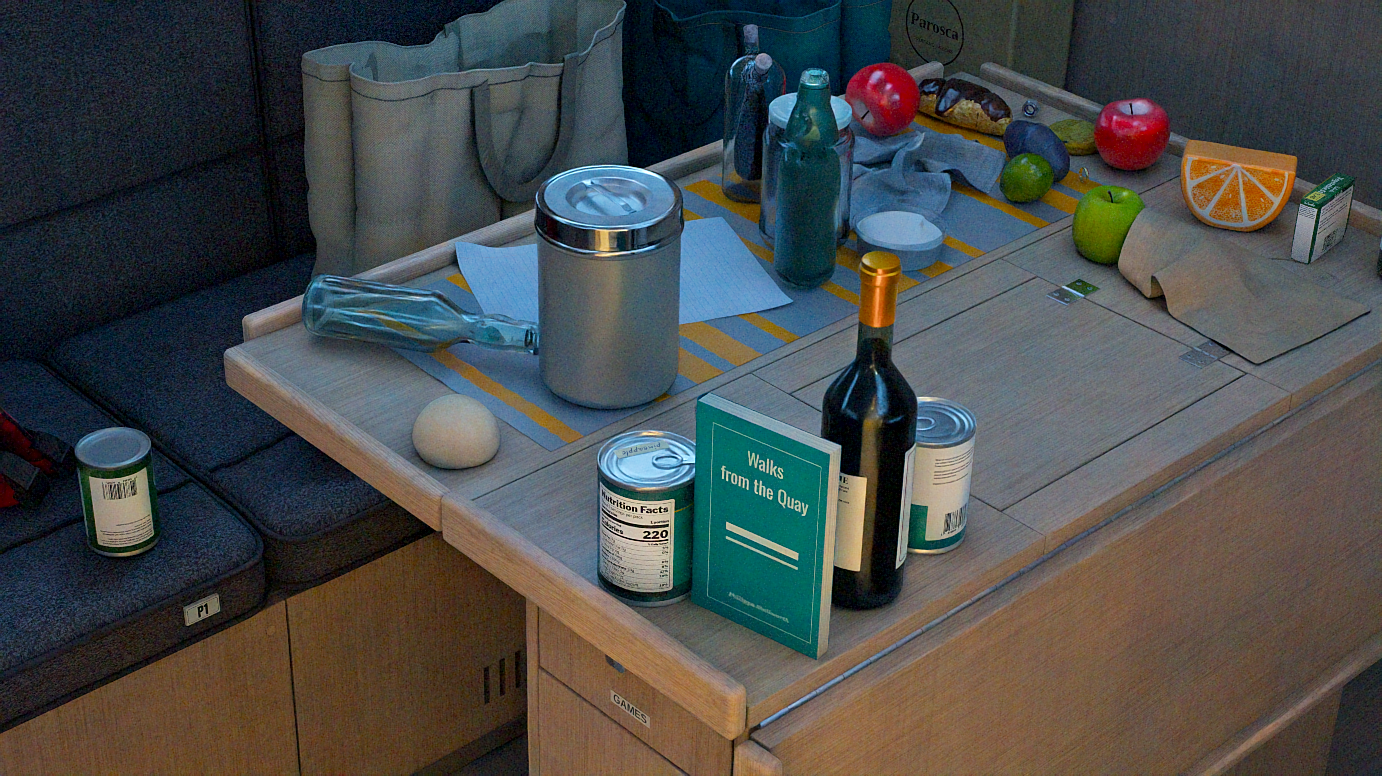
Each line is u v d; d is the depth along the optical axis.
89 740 2.314
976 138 2.614
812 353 2.178
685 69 2.923
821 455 1.674
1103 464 2.019
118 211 2.732
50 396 2.584
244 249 2.878
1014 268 2.339
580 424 2.056
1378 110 2.942
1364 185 2.996
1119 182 2.522
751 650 1.775
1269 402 2.119
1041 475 2.002
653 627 1.761
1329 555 2.284
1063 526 1.935
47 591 2.261
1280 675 2.318
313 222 2.696
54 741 2.282
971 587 1.869
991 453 2.031
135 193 2.743
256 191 2.865
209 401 2.577
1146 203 2.477
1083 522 1.956
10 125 2.590
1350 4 2.919
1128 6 3.186
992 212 2.447
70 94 2.629
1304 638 2.323
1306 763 2.629
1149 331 2.231
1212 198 2.412
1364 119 2.962
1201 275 2.264
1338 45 2.953
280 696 2.480
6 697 2.203
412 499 1.950
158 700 2.358
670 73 2.958
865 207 2.446
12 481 2.364
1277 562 2.205
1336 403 2.167
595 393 2.059
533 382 2.118
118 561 2.308
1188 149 2.408
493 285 2.279
